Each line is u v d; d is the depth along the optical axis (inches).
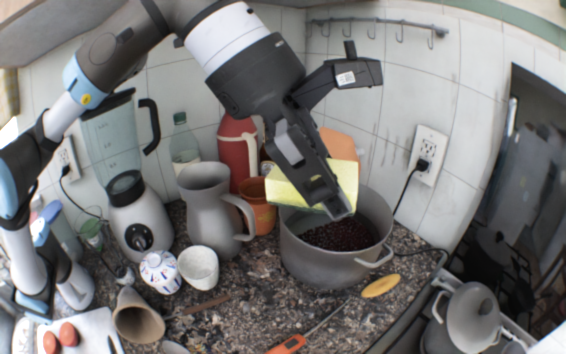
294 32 22.84
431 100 14.59
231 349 10.38
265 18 19.86
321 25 20.93
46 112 4.48
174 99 19.00
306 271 14.53
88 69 3.21
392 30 14.59
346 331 11.79
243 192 19.09
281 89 5.76
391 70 16.84
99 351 5.81
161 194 22.52
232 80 5.48
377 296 14.15
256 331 11.91
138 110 16.93
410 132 17.62
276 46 5.39
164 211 17.26
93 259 13.87
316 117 27.86
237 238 15.97
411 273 15.60
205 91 20.70
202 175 16.98
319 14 20.53
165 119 19.35
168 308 12.30
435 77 13.33
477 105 10.77
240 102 5.94
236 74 5.36
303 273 14.85
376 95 19.43
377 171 22.41
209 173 17.09
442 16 9.57
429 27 10.36
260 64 5.30
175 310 12.31
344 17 18.11
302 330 12.11
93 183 16.00
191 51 5.41
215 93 6.18
